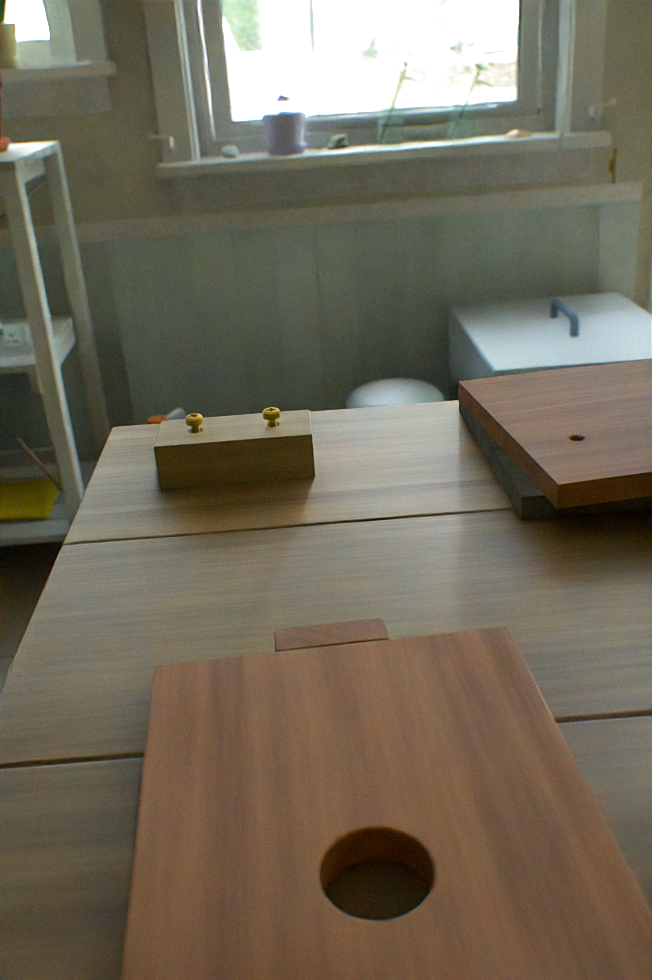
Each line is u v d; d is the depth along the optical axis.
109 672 0.339
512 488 0.435
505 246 2.072
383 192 2.000
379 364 2.175
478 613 0.358
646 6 1.883
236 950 0.217
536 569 0.384
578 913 0.220
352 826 0.249
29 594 1.830
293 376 2.177
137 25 1.853
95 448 2.228
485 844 0.240
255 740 0.282
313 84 5.770
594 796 0.269
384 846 0.250
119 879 0.253
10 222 1.502
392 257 2.071
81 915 0.243
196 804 0.260
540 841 0.240
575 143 1.936
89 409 1.975
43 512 1.814
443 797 0.256
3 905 0.248
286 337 2.136
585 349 1.716
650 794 0.268
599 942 0.213
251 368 2.164
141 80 1.896
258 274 2.072
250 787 0.265
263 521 0.440
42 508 1.833
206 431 0.483
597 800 0.268
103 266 2.048
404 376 2.190
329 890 0.245
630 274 2.113
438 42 5.704
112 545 0.428
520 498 0.421
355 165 1.973
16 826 0.273
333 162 1.929
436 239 2.059
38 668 0.344
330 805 0.256
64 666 0.344
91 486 0.489
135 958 0.217
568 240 2.073
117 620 0.370
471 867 0.234
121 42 1.865
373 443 0.517
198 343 2.132
